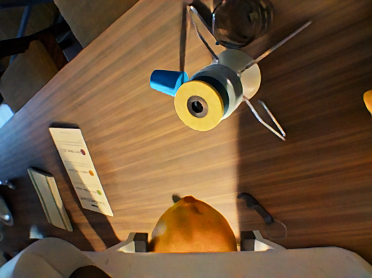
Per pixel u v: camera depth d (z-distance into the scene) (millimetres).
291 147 348
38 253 58
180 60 367
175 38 356
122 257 168
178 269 156
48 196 715
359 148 308
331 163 332
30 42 968
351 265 151
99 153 539
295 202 380
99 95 468
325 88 298
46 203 743
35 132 623
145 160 485
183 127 414
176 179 470
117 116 469
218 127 386
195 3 323
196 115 251
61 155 606
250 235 215
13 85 1100
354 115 295
